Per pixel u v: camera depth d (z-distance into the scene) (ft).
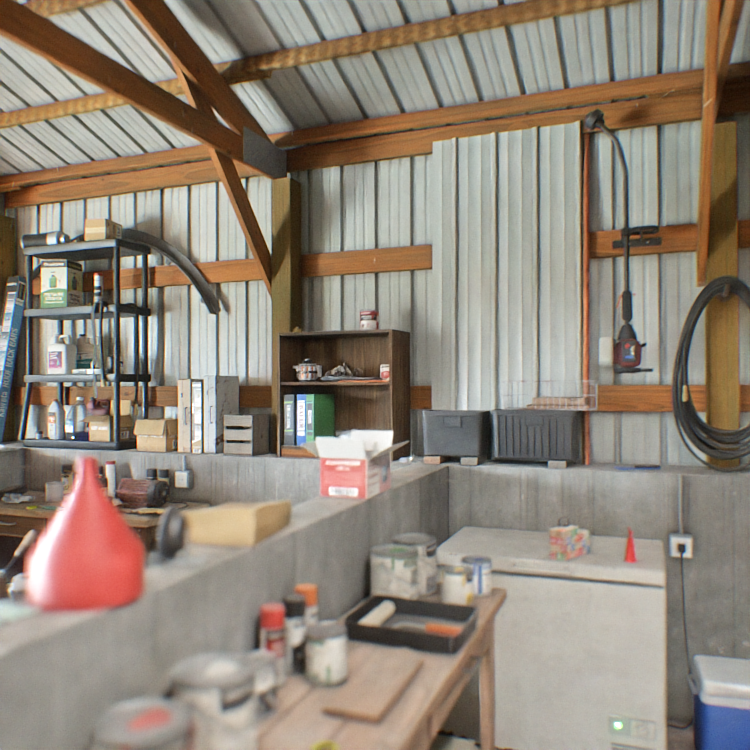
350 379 12.894
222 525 6.071
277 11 11.120
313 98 13.011
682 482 10.503
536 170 12.494
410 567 7.837
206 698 4.428
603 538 10.604
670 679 10.625
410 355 13.567
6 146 15.655
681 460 11.792
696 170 11.723
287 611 6.108
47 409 16.993
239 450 13.513
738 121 11.497
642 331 12.022
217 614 5.510
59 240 15.589
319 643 5.856
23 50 12.616
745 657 10.253
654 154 11.966
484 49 11.398
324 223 14.264
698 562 10.493
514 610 9.463
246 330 14.953
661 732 8.776
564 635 9.220
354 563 8.082
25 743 3.801
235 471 13.486
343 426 13.852
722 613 10.369
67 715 4.079
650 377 11.971
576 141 12.255
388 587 7.780
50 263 15.518
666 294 11.889
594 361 12.310
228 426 13.719
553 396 12.293
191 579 5.200
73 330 16.693
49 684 3.958
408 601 7.595
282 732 5.085
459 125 13.105
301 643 6.112
